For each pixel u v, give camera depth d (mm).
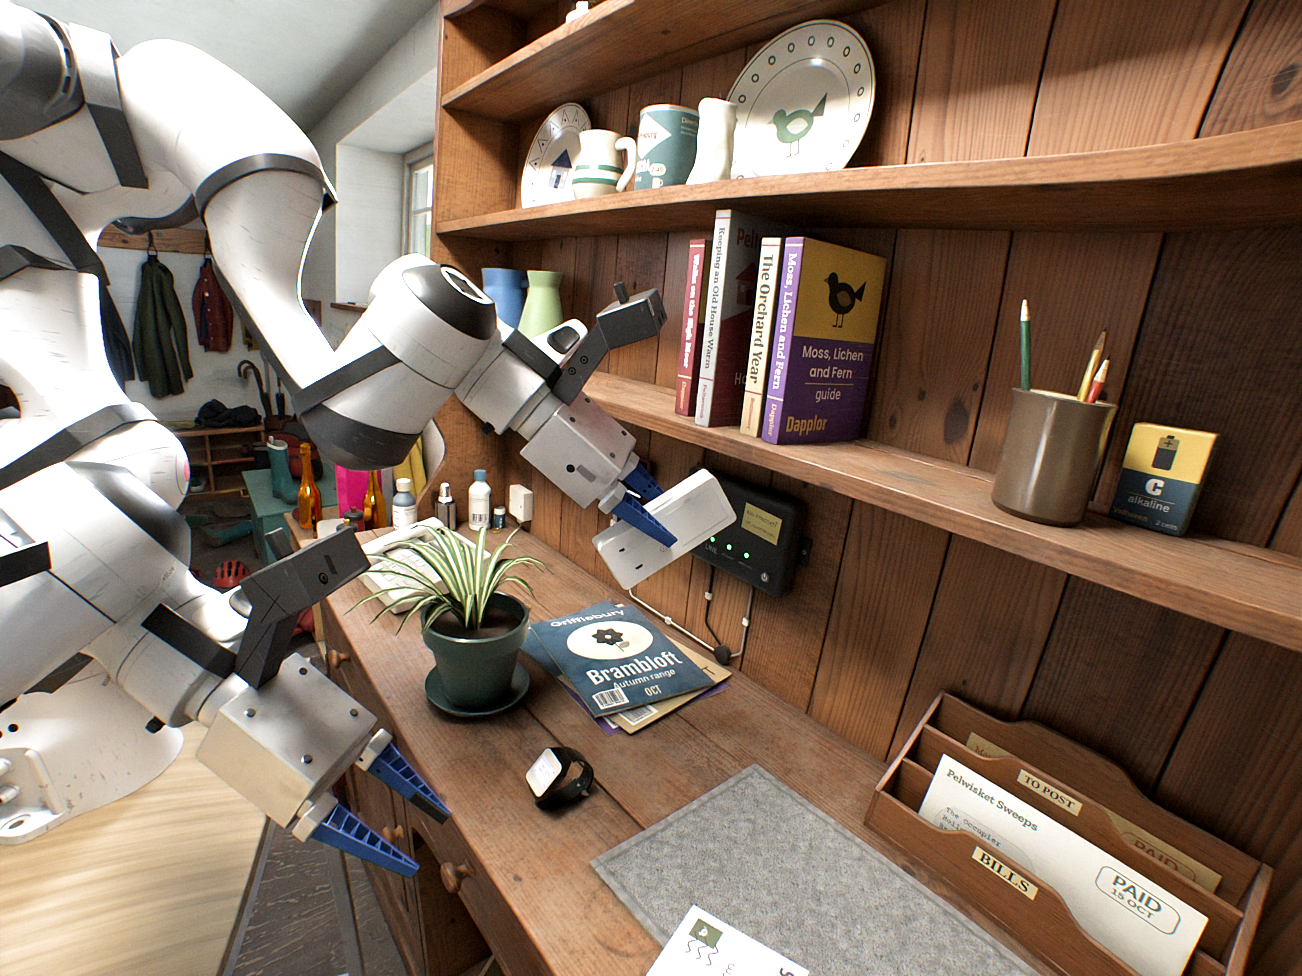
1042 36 483
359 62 1989
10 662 275
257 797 364
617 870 541
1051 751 537
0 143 426
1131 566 354
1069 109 476
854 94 612
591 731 743
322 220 2845
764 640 853
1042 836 489
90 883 465
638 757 705
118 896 457
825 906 513
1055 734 533
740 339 654
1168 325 446
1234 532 429
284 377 464
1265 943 448
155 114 432
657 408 752
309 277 3212
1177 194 341
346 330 2607
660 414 713
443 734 706
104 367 509
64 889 460
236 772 362
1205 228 412
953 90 549
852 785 677
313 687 411
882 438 674
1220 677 445
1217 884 444
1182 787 472
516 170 1221
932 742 610
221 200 438
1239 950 407
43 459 450
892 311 642
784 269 570
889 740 707
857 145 603
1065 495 412
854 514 716
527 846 562
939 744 603
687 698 817
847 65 616
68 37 412
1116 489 454
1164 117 430
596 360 537
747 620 865
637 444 1021
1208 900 427
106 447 476
